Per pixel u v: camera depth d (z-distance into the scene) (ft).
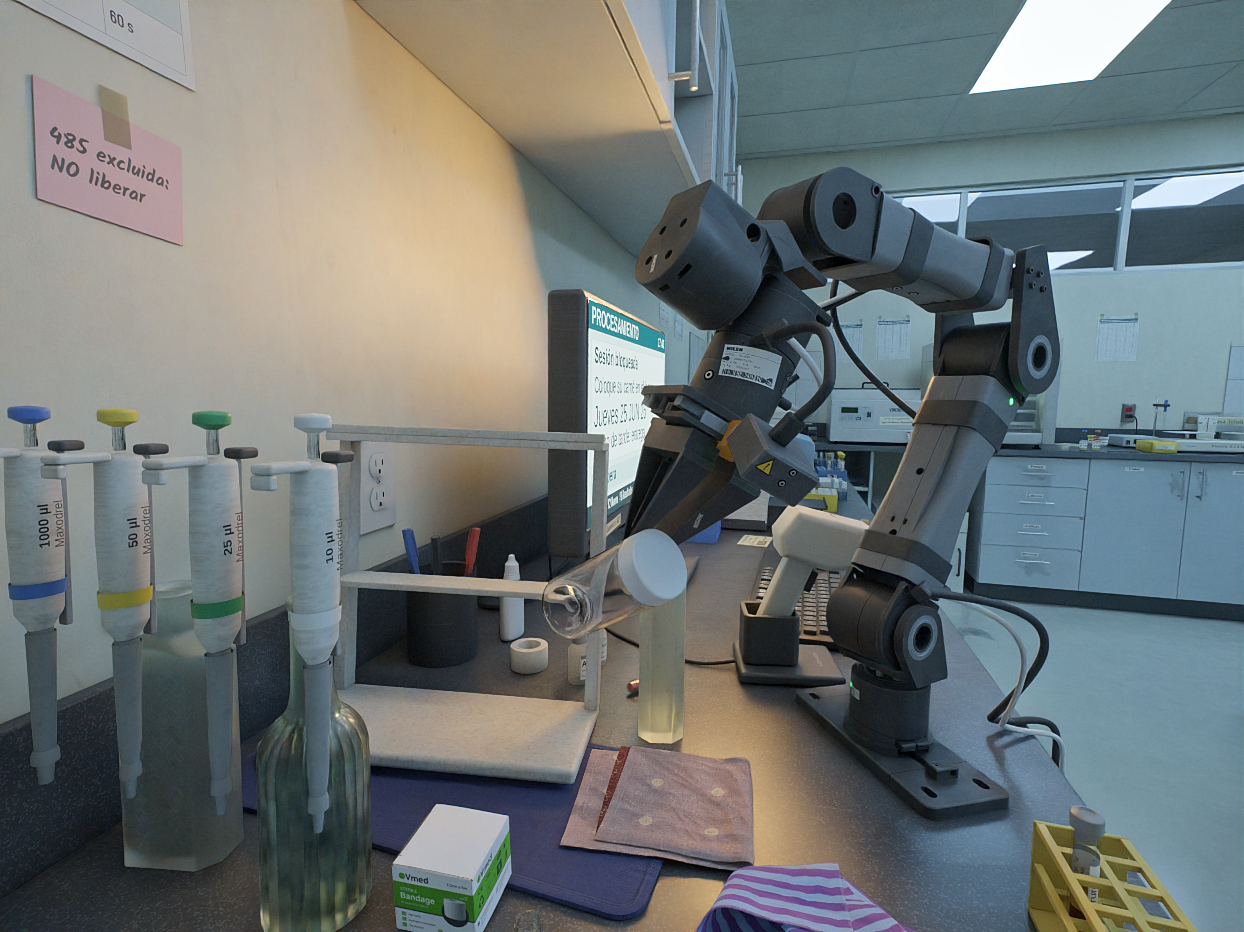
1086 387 13.701
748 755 1.831
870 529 1.887
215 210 1.796
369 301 2.451
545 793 1.627
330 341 2.252
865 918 1.212
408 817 1.536
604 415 2.831
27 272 1.374
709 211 1.306
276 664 1.993
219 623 1.106
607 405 2.872
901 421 12.561
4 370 1.341
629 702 2.128
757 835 1.507
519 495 3.915
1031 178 13.557
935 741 1.861
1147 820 6.244
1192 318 13.142
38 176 1.385
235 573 1.124
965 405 1.841
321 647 1.061
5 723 1.354
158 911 1.291
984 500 12.373
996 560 12.432
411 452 2.761
